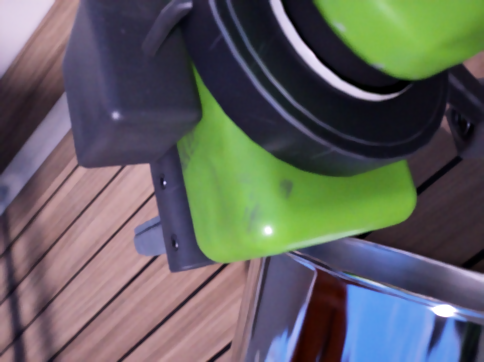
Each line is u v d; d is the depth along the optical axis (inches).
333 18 2.64
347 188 3.52
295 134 2.85
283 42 2.88
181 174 4.21
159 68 3.37
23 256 18.93
